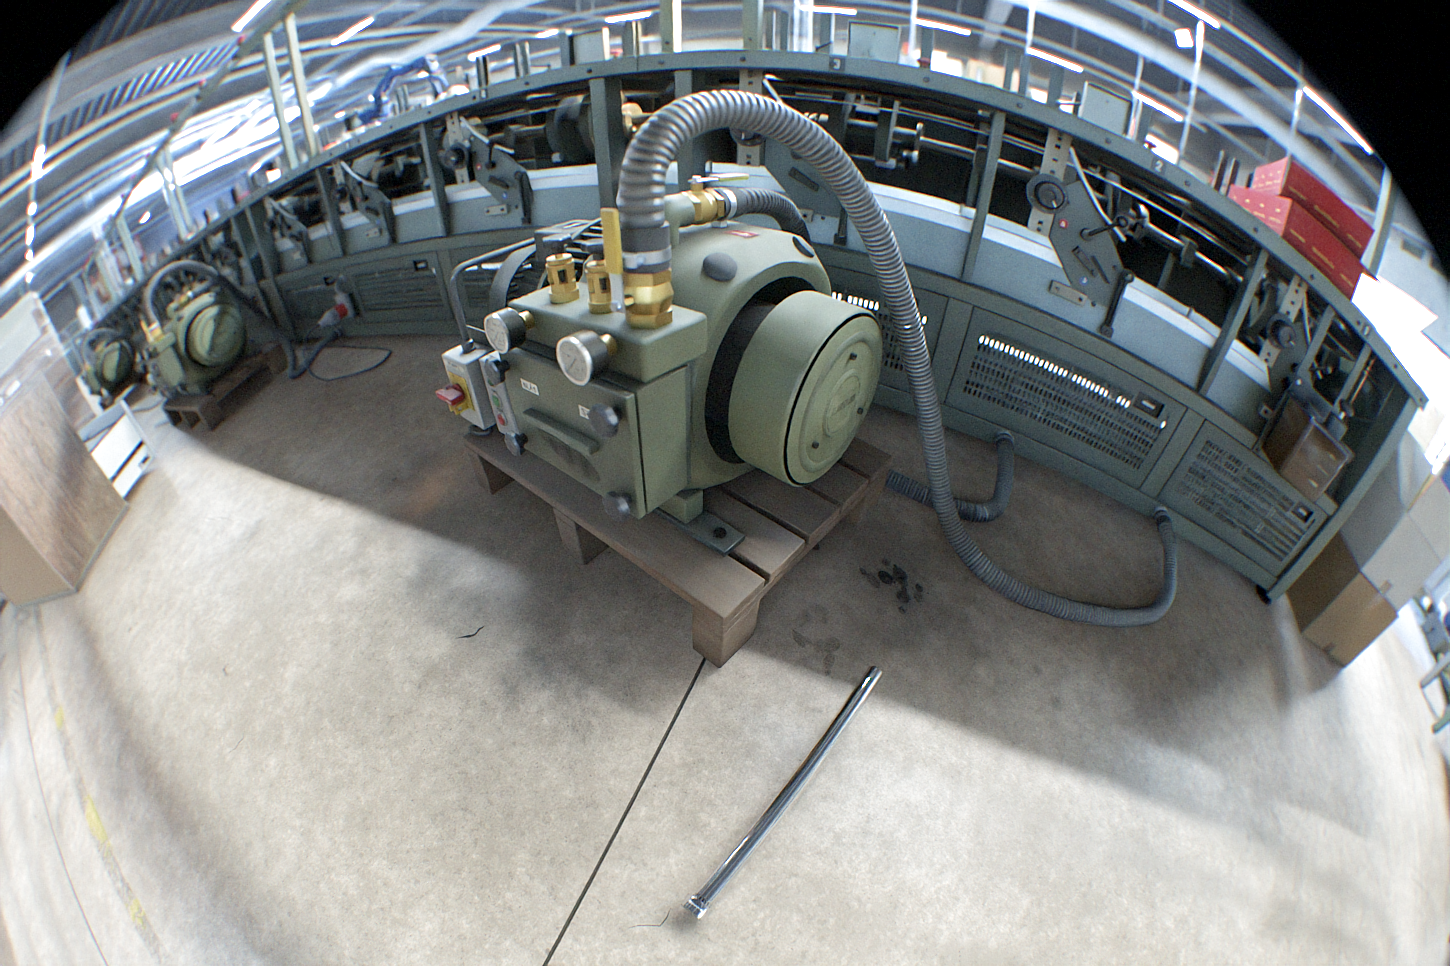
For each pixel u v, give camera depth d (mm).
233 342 1417
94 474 1033
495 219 1179
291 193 1360
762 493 844
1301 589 817
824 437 655
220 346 1365
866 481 865
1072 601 826
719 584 735
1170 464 856
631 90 800
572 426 577
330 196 1187
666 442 564
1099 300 731
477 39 7424
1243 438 665
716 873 612
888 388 1149
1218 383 659
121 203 1536
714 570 749
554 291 508
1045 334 836
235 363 1613
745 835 643
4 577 824
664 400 517
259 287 1638
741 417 603
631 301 431
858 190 410
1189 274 894
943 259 860
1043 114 441
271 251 1463
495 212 1147
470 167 1358
